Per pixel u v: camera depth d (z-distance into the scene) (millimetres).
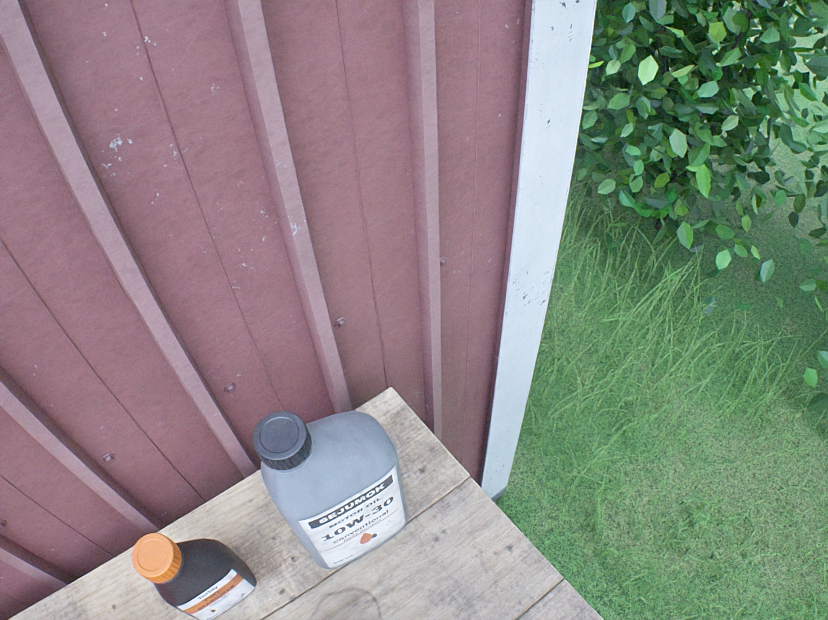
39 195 329
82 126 323
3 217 319
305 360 618
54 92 284
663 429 1383
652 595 1191
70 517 523
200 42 341
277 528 558
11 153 300
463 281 722
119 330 437
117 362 454
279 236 490
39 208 334
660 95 1545
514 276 752
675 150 1386
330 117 447
